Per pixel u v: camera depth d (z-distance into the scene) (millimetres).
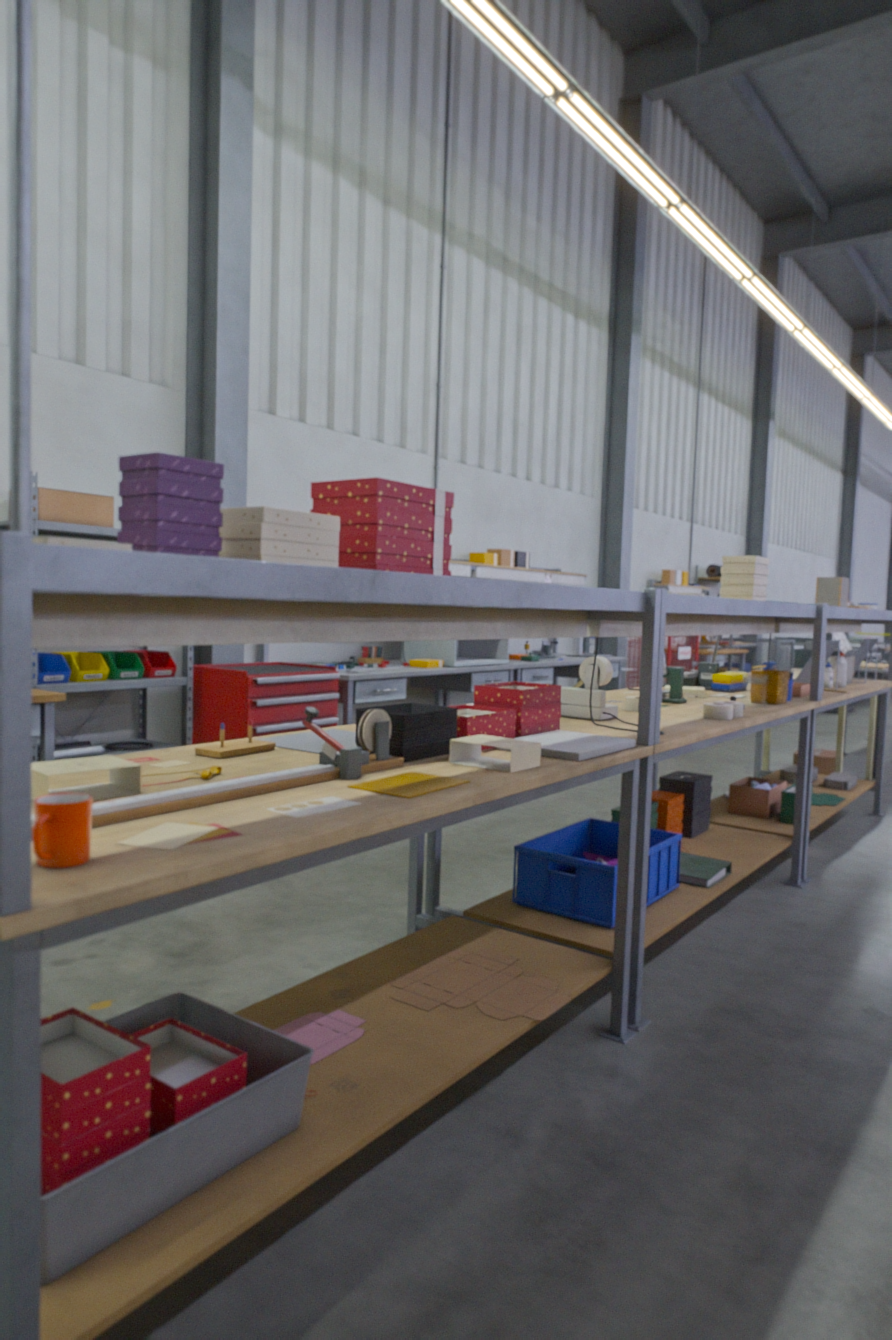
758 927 3756
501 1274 1754
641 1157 2145
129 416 4571
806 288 14196
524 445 7661
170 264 4722
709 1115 2334
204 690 4546
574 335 8307
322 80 5493
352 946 3402
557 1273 1761
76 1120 1514
